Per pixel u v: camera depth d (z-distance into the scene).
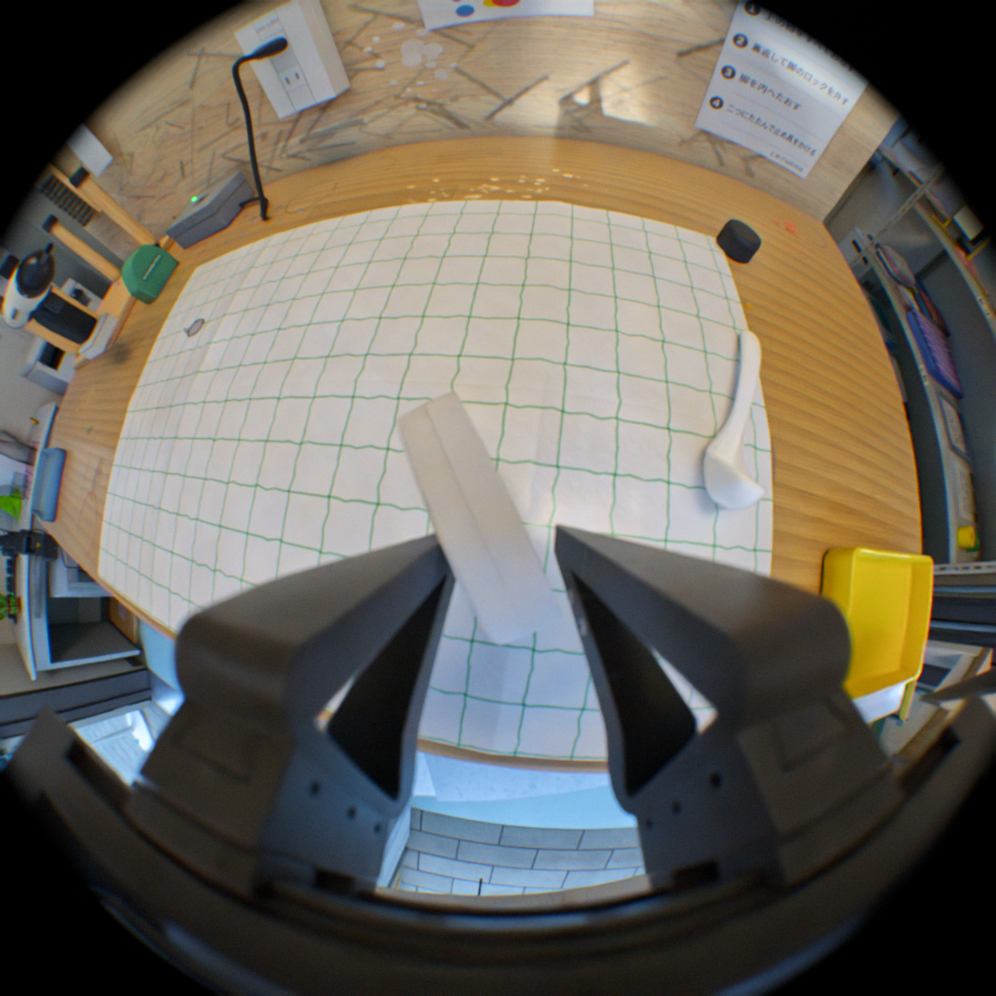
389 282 0.173
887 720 0.609
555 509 0.144
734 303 0.156
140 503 0.167
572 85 0.138
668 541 0.138
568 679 0.132
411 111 0.177
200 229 0.211
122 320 0.220
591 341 0.156
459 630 0.139
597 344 0.156
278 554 0.150
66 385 0.572
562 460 0.147
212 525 0.157
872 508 0.129
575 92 0.146
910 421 0.753
